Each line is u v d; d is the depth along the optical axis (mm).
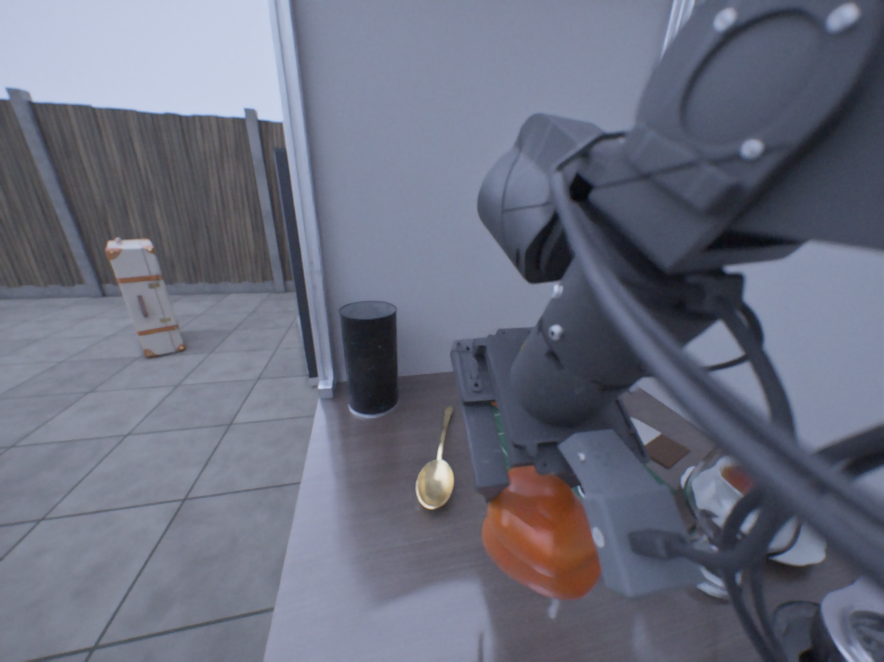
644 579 124
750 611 328
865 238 61
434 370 754
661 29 586
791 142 62
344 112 522
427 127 558
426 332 711
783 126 63
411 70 521
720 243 94
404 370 735
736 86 69
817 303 431
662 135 82
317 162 540
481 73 546
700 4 77
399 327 691
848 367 406
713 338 564
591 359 134
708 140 75
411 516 414
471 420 208
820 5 57
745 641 305
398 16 492
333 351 676
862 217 60
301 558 362
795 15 60
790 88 62
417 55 516
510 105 576
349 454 510
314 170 543
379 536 388
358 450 518
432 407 632
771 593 344
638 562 126
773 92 64
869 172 59
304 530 392
